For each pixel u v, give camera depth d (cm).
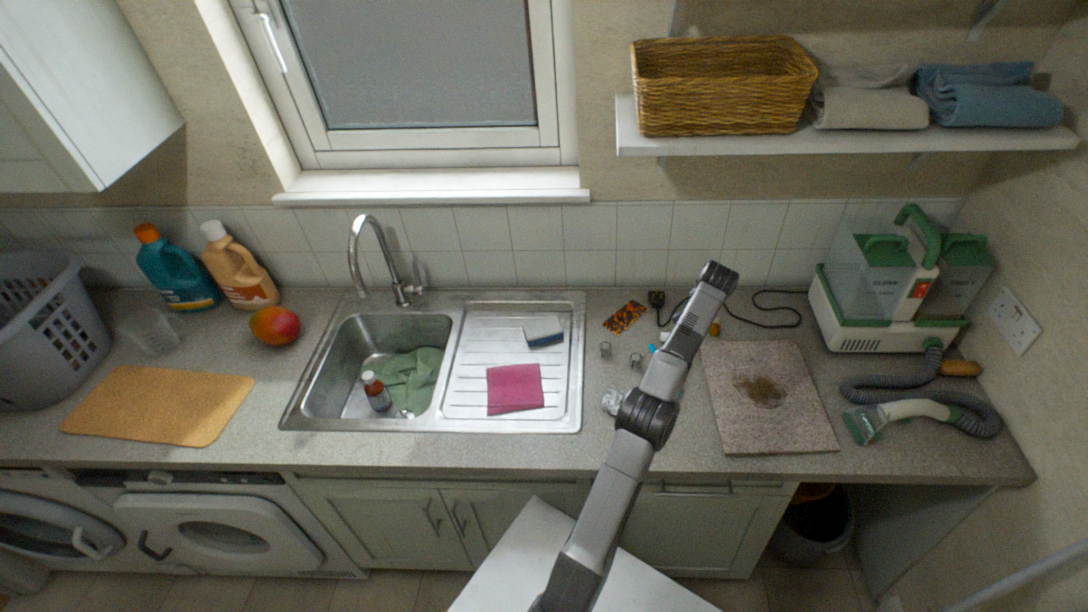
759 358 140.4
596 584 77.9
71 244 161.5
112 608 190.4
